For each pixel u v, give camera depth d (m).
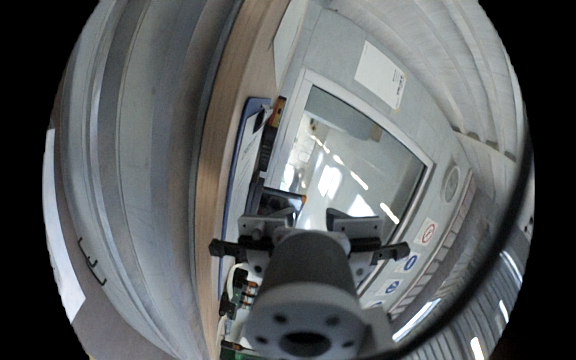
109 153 0.091
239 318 1.240
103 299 0.320
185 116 0.089
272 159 0.770
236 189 0.197
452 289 1.984
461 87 0.310
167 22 0.067
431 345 1.750
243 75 0.095
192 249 0.149
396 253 0.102
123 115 0.090
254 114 0.174
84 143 0.080
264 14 0.078
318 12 0.487
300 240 0.086
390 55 0.550
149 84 0.087
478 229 1.261
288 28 0.186
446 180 0.777
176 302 0.143
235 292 0.628
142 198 0.125
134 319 0.327
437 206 0.899
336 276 0.060
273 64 0.199
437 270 1.170
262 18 0.079
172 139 0.083
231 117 0.105
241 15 0.077
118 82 0.072
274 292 0.054
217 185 0.122
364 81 0.608
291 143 0.747
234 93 0.099
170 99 0.071
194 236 0.146
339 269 0.066
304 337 0.060
